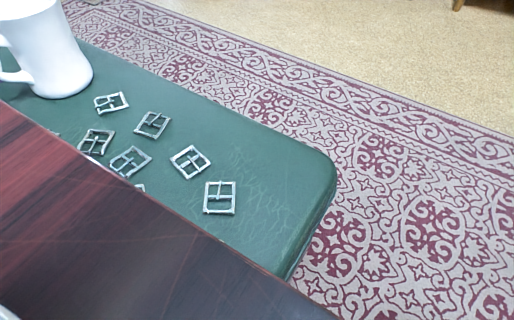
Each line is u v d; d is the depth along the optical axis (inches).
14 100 18.07
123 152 15.48
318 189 14.88
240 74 46.25
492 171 35.84
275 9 58.13
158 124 17.03
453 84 45.42
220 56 48.90
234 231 13.36
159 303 5.01
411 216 32.38
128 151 15.56
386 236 31.05
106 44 50.75
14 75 16.59
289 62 48.04
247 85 44.76
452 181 35.00
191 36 52.22
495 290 28.00
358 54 49.75
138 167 14.90
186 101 18.36
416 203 33.30
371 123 40.34
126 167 15.23
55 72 16.99
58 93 17.71
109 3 58.77
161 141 16.26
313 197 14.61
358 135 39.09
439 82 45.68
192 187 14.56
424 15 57.04
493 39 52.44
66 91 17.81
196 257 5.47
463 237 31.01
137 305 5.00
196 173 14.78
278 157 15.83
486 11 57.99
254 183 14.79
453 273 28.89
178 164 15.35
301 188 14.79
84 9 57.41
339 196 33.79
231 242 13.08
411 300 27.48
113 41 51.27
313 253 29.99
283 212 14.02
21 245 5.59
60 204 6.09
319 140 38.57
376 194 33.96
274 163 15.57
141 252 5.52
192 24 54.46
